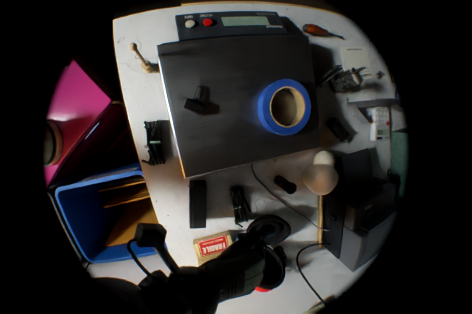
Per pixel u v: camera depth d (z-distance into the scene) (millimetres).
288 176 436
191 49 284
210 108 309
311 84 344
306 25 356
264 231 223
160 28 314
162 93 339
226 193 407
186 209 392
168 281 137
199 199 348
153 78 330
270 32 319
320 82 371
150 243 136
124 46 306
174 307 111
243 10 342
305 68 335
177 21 295
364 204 361
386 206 389
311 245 472
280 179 402
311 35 385
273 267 383
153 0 1013
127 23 297
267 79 322
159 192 372
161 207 378
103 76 721
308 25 355
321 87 414
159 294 120
